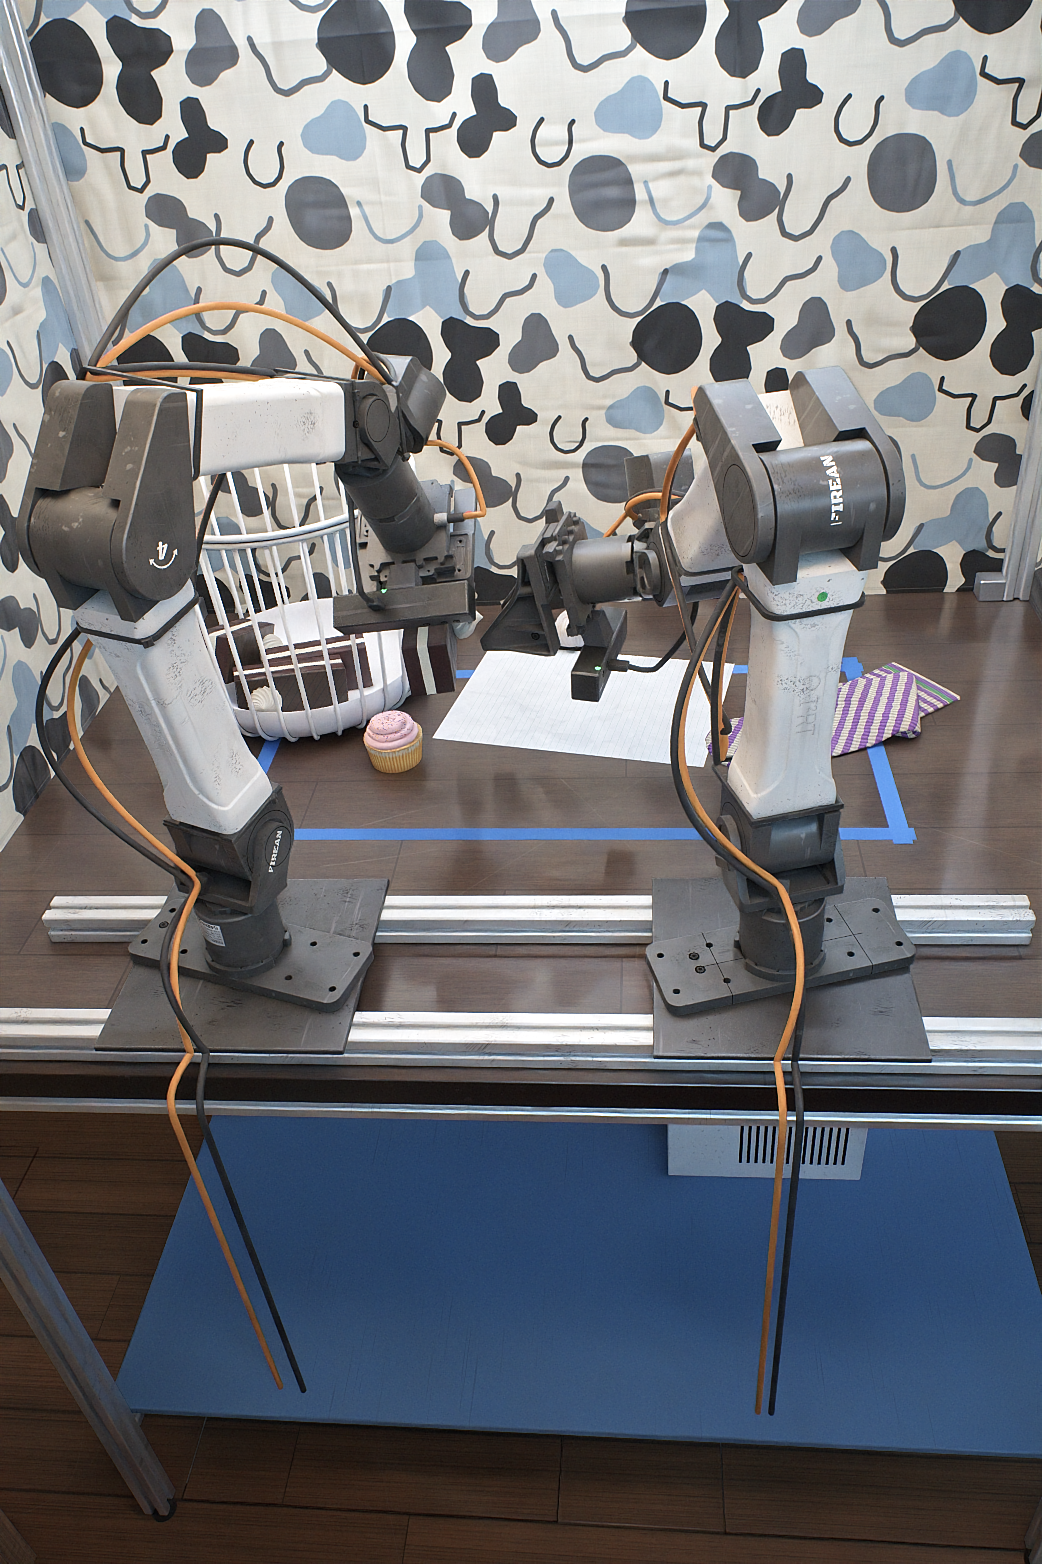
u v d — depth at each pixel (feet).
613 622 3.606
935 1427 4.120
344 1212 5.011
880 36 3.652
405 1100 2.954
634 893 3.403
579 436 4.490
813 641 2.361
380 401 2.909
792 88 3.754
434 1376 4.404
